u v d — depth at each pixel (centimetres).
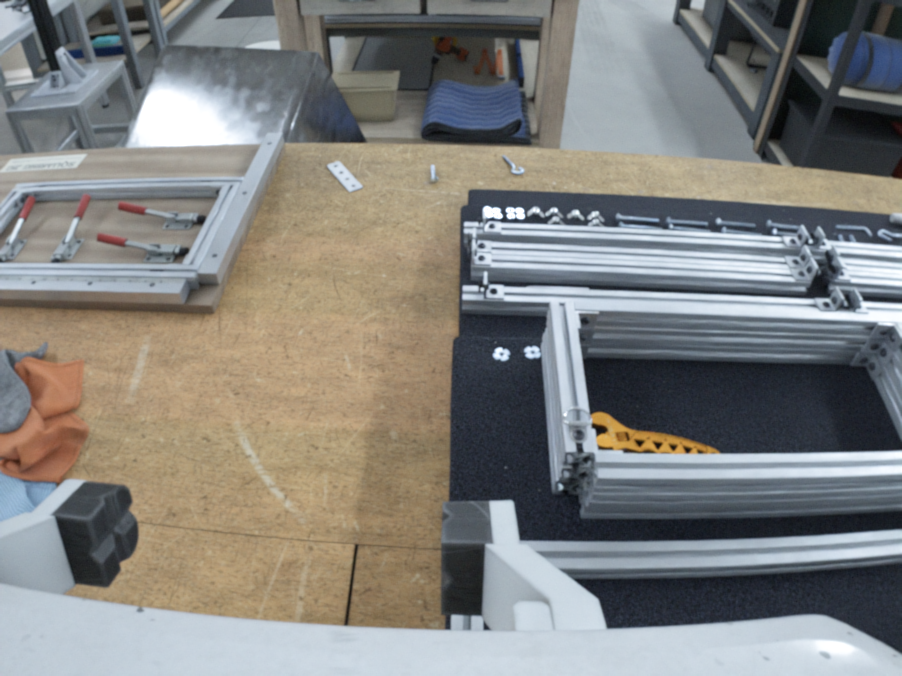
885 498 52.9
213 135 155.5
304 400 74.7
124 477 66.8
